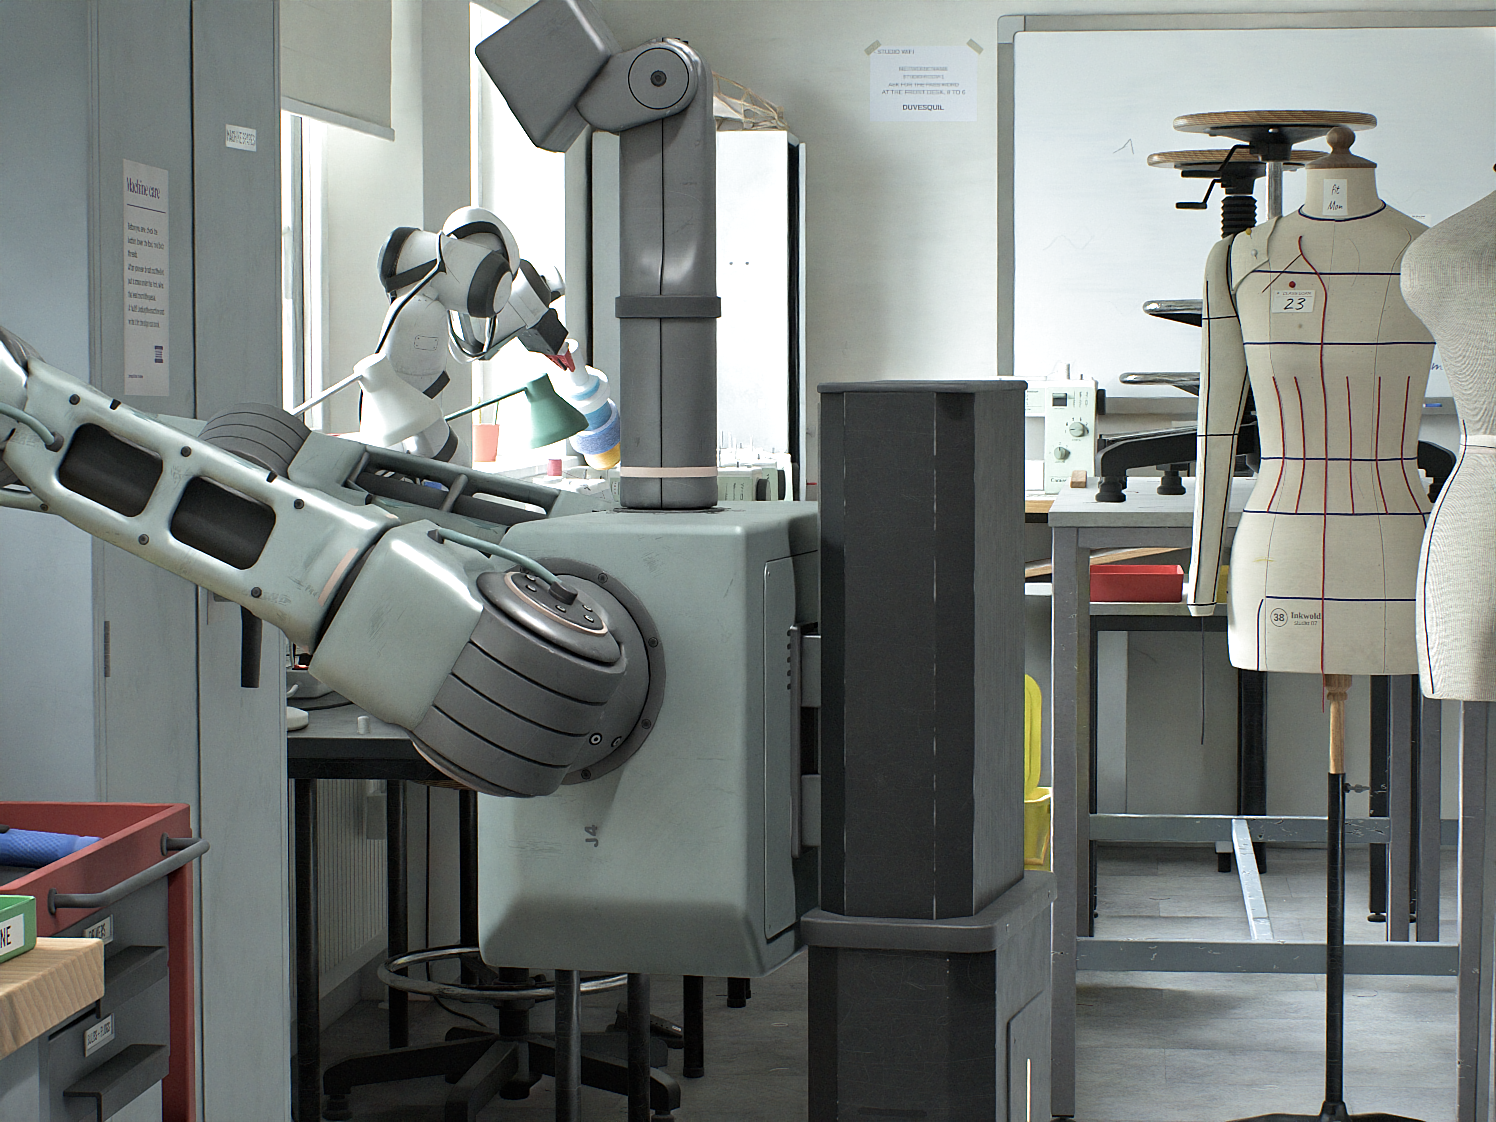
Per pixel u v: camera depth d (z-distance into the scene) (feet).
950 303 29.590
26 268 10.075
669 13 29.710
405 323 18.110
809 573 7.118
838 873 6.877
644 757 6.727
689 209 7.145
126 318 10.412
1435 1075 20.211
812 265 29.698
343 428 22.495
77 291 10.062
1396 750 23.541
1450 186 28.983
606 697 6.443
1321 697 29.438
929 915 6.818
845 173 29.625
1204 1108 19.352
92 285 10.077
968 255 29.551
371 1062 19.088
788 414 28.825
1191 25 29.122
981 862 6.922
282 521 6.441
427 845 22.128
